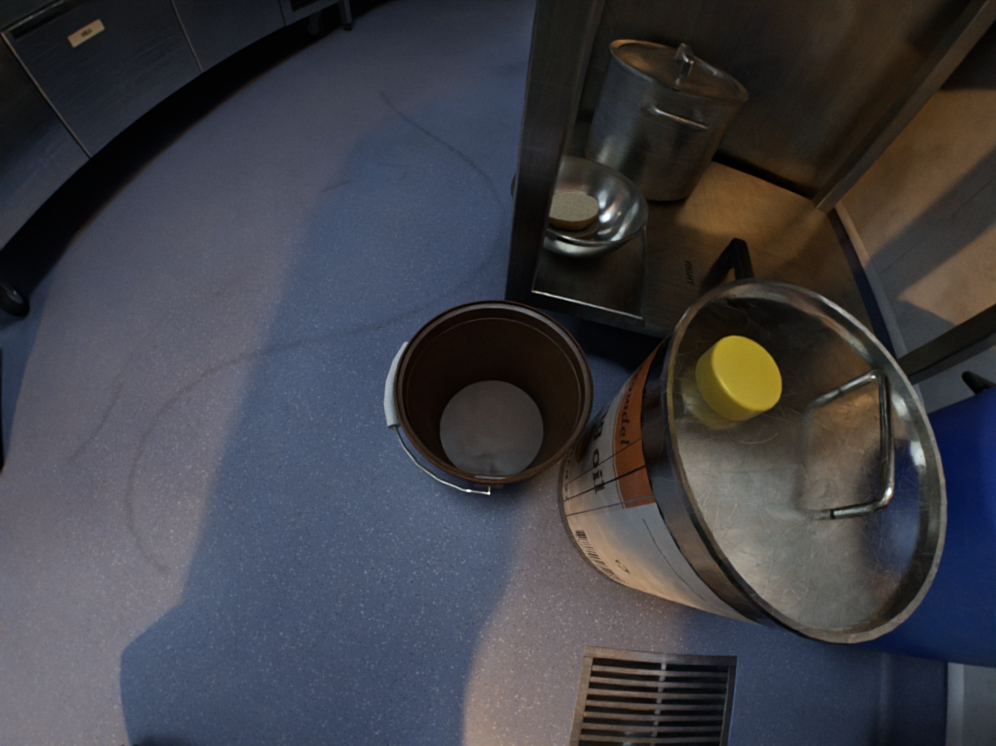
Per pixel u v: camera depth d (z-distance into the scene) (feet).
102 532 1.218
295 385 1.728
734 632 1.463
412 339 1.240
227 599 1.243
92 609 1.053
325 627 1.277
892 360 0.859
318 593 1.333
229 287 1.932
